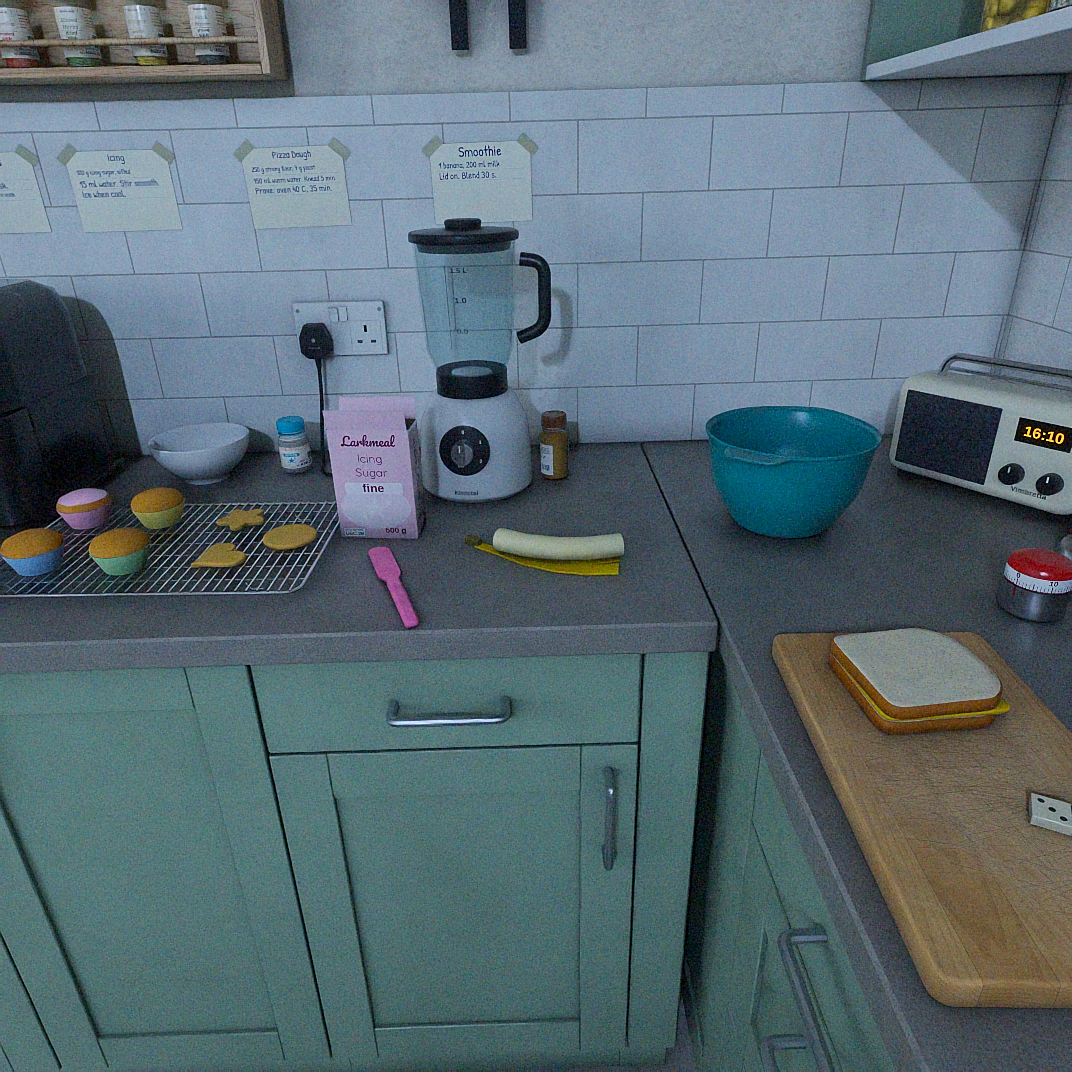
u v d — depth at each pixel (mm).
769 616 829
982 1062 419
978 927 467
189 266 1221
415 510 1006
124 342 1269
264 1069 1273
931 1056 422
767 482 929
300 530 1000
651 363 1298
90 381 1187
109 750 913
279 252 1214
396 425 955
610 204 1192
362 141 1150
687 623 822
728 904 911
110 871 997
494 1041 1149
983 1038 430
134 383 1299
